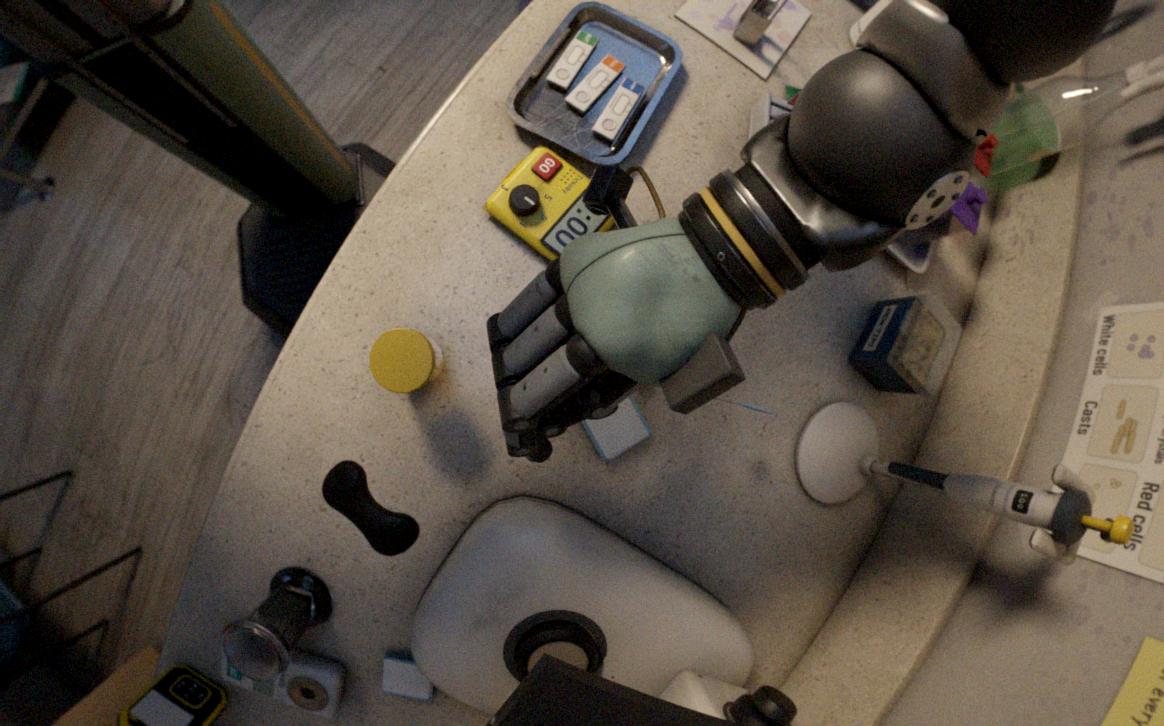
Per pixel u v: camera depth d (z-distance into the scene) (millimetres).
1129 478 218
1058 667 199
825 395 424
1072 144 340
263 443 348
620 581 325
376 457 363
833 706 342
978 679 251
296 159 705
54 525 1025
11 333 1007
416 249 371
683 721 187
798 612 419
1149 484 200
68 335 1058
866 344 410
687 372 181
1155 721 122
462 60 1273
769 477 413
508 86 383
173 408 1128
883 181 132
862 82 125
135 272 1108
